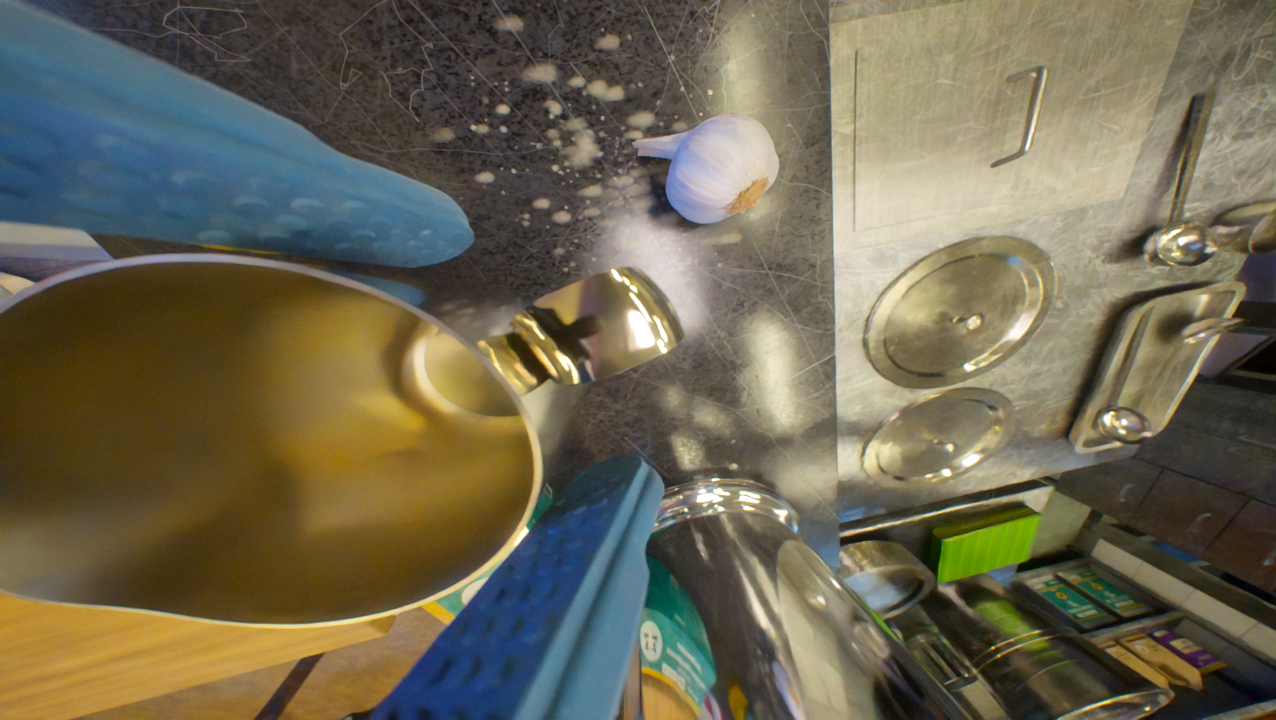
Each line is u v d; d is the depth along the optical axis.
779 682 0.142
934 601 0.779
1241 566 1.321
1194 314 0.466
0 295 0.160
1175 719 1.849
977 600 0.730
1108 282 0.423
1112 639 2.031
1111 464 1.595
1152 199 0.379
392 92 0.147
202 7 0.129
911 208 0.339
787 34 0.156
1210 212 0.397
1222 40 0.314
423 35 0.141
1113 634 1.992
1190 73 0.323
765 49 0.158
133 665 0.237
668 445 0.261
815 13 0.154
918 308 0.406
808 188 0.188
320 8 0.133
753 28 0.154
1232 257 0.432
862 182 0.322
